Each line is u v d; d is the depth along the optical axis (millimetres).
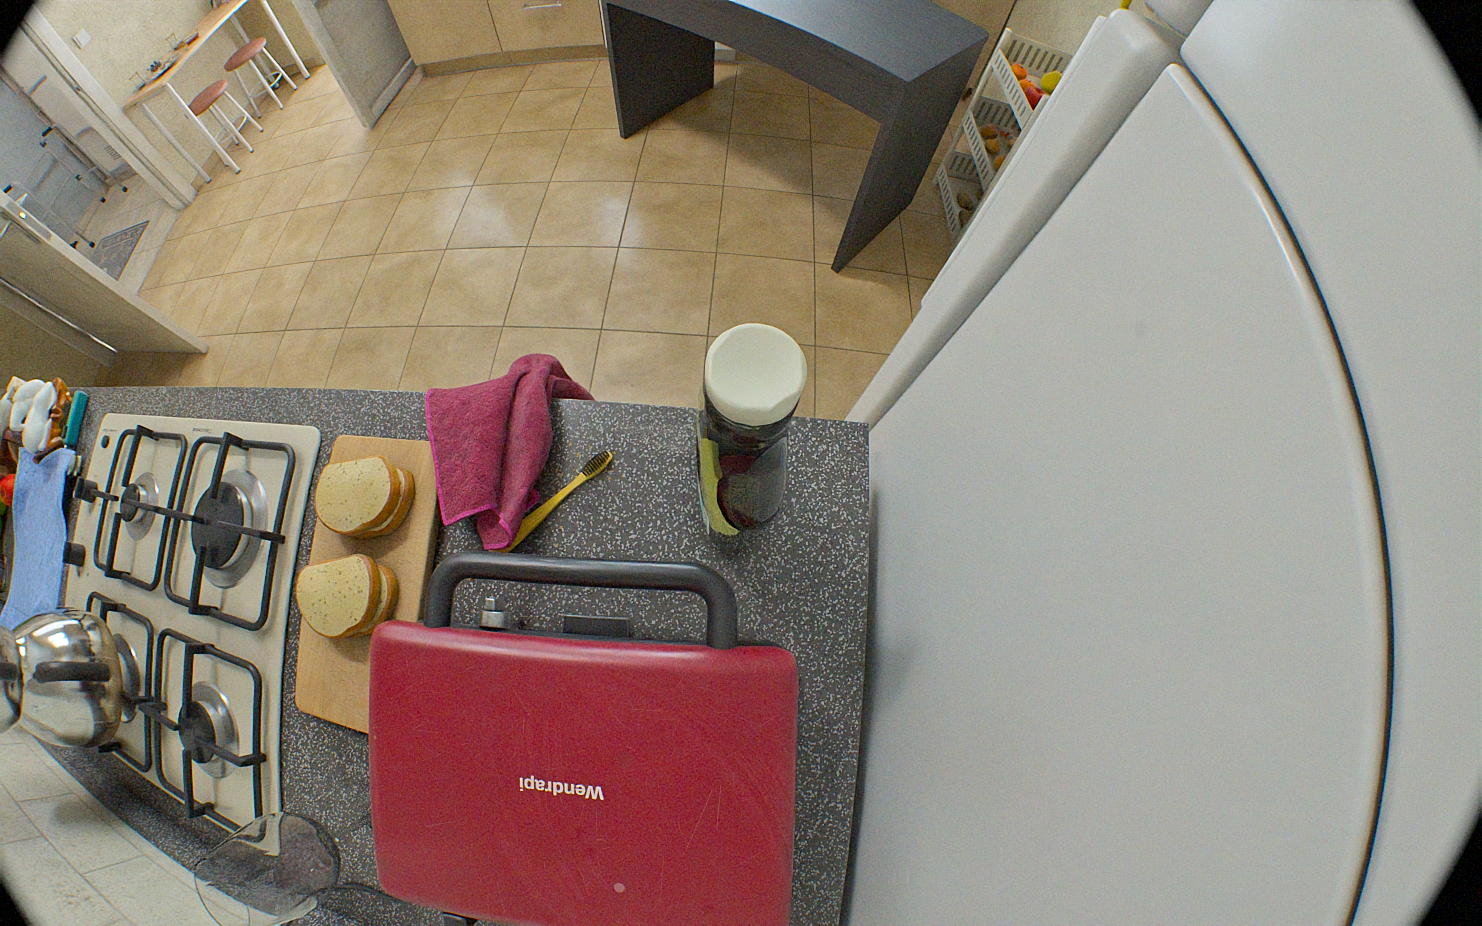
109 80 886
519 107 1839
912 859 304
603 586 360
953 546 336
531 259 1596
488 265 1586
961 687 295
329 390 492
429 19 1564
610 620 435
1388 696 53
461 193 1683
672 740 312
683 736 313
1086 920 131
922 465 406
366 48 1565
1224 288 119
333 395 491
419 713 305
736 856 290
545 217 1650
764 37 1019
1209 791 101
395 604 416
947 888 246
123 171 1772
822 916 370
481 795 292
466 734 304
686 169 1735
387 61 1740
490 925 349
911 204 1741
